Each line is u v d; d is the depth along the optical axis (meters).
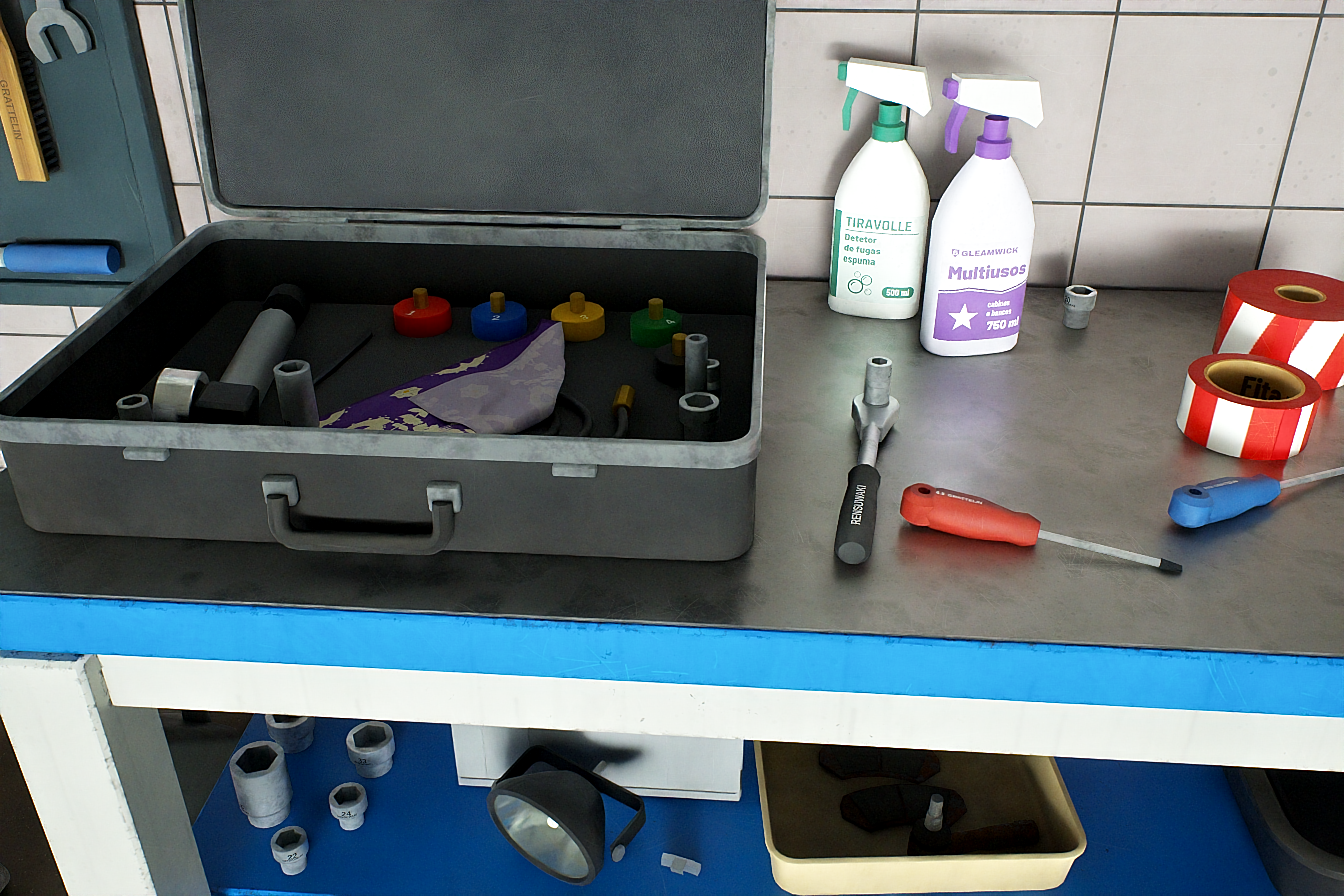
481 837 1.238
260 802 1.224
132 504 0.924
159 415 0.980
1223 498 0.937
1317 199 1.306
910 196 1.219
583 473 0.866
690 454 0.858
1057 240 1.352
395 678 0.904
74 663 0.900
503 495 0.892
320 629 0.873
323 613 0.867
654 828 1.247
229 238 1.267
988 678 0.846
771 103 1.178
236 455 0.893
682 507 0.884
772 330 1.268
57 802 0.974
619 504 0.888
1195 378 1.059
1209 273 1.357
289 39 1.202
